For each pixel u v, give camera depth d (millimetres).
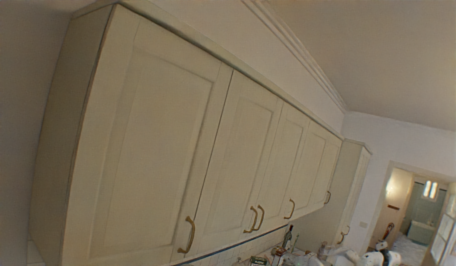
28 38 642
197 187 878
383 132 3360
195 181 863
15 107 662
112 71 554
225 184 1008
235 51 1396
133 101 617
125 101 604
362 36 1409
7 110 645
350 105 3318
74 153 538
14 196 704
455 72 1304
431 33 1056
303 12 1380
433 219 7444
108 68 544
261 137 1142
